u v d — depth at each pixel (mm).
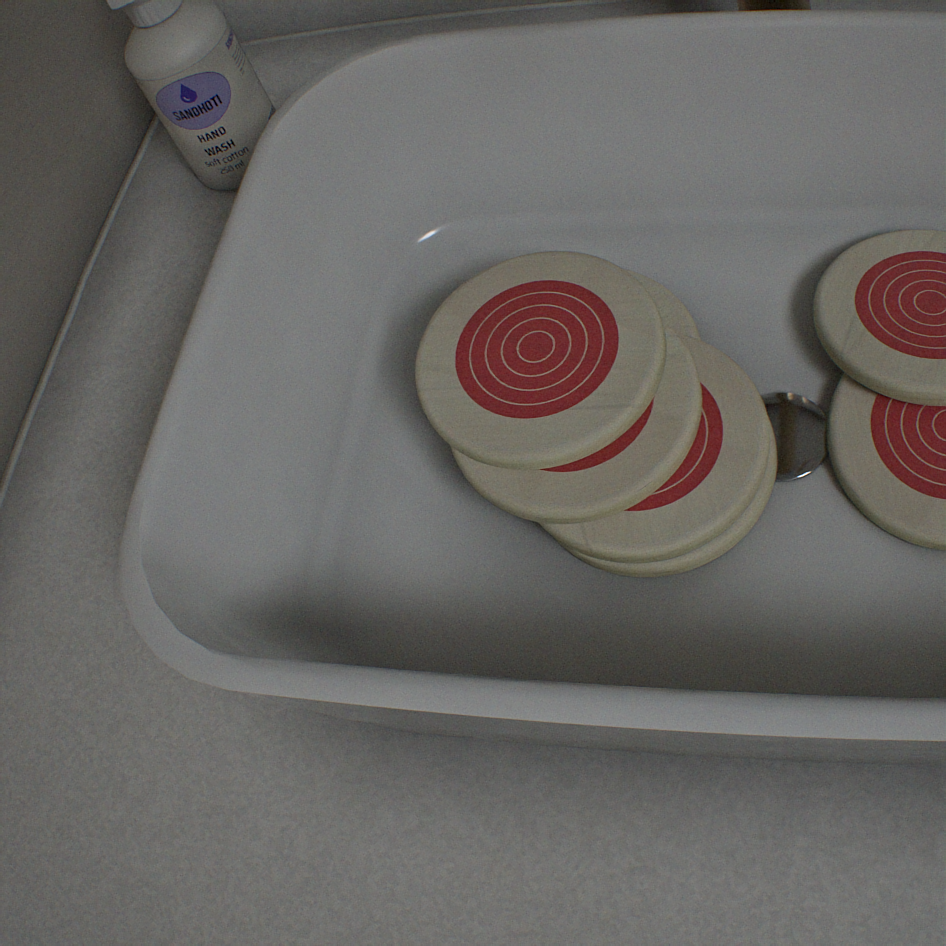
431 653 429
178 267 597
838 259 455
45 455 555
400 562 452
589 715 298
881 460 409
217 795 437
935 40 400
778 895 363
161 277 597
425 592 443
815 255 475
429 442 478
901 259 447
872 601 393
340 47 661
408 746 427
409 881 400
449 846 403
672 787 393
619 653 409
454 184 517
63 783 457
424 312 514
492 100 475
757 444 405
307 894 407
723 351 463
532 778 409
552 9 628
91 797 450
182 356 402
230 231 429
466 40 454
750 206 491
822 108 441
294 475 452
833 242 476
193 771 445
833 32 410
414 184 514
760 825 378
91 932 418
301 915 403
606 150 485
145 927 414
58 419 565
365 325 510
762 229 489
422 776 420
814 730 280
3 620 509
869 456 411
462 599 437
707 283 482
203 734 452
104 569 508
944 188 457
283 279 453
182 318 576
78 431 556
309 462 462
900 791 370
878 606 391
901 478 403
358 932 394
